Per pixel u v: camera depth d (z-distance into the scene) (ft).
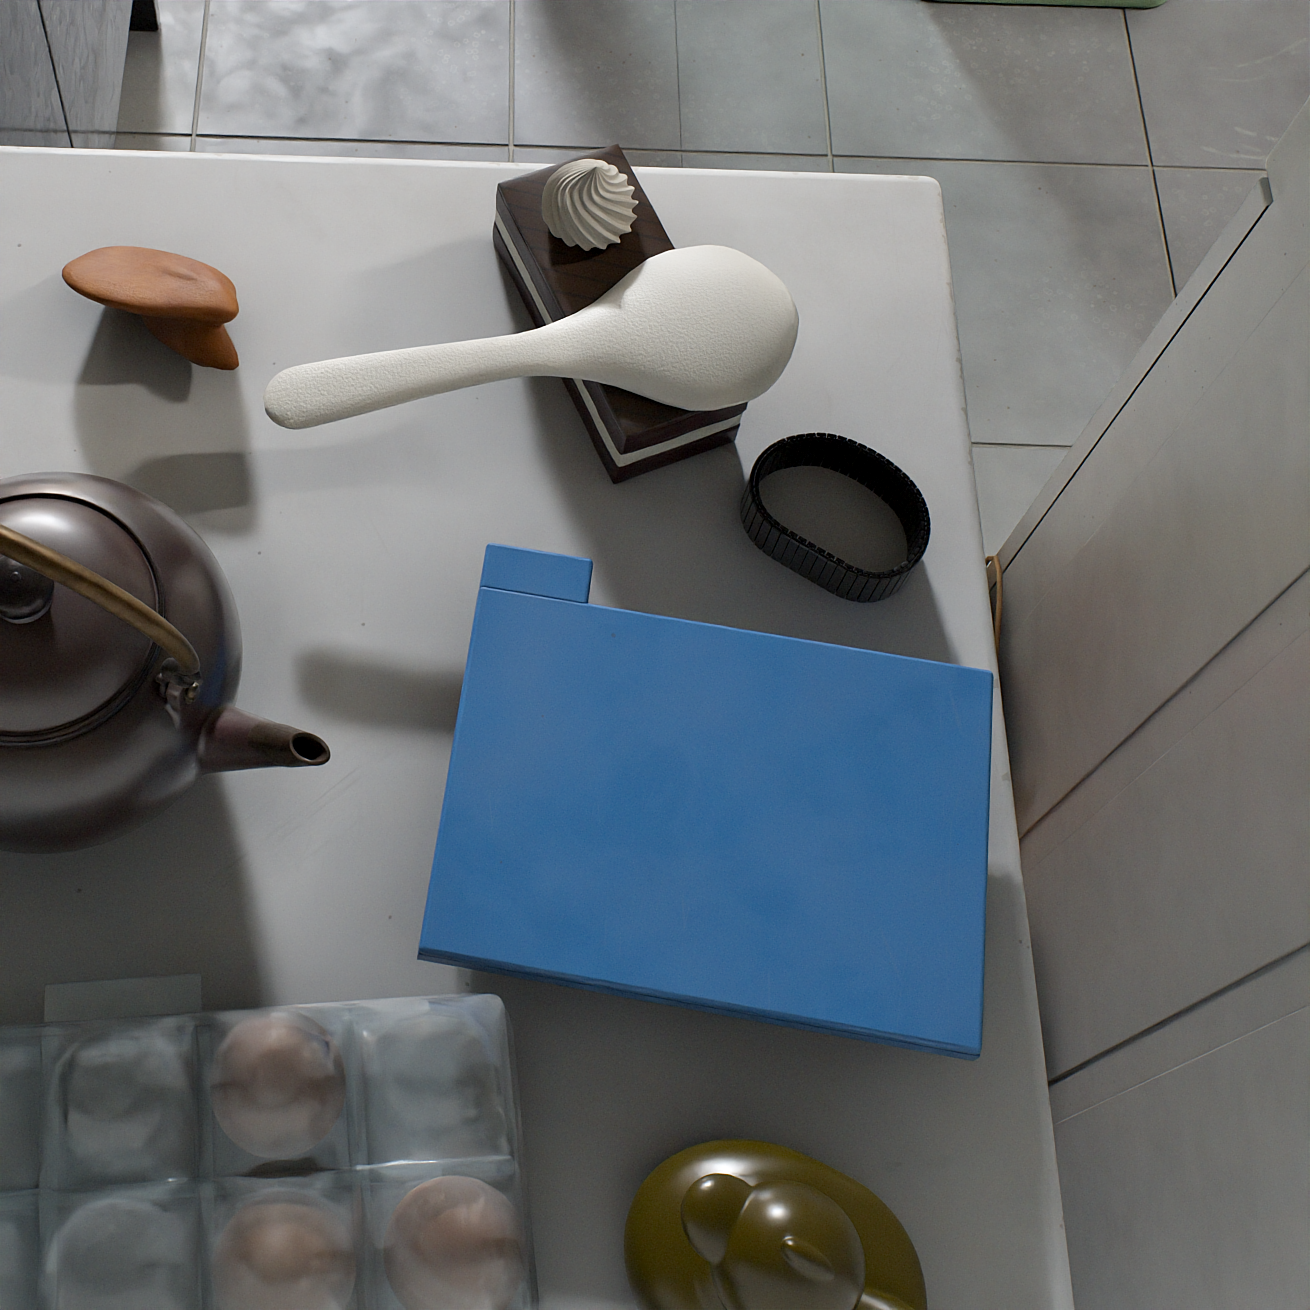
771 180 2.663
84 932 2.176
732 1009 2.031
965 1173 2.059
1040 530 4.224
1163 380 3.561
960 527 2.416
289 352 2.532
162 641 1.875
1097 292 5.816
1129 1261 3.567
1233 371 3.249
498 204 2.526
